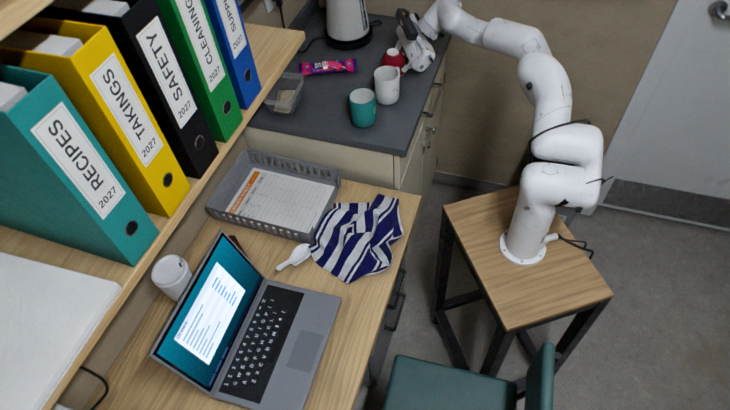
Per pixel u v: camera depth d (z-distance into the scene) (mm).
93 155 637
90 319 692
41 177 613
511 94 1947
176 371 1042
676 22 1532
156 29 689
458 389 1378
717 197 2085
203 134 853
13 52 596
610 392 1814
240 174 1578
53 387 646
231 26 871
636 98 1775
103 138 689
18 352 667
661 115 1873
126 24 636
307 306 1265
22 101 529
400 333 2003
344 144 1459
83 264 774
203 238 1440
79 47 623
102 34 611
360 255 1336
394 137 1432
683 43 1643
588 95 1842
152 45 688
